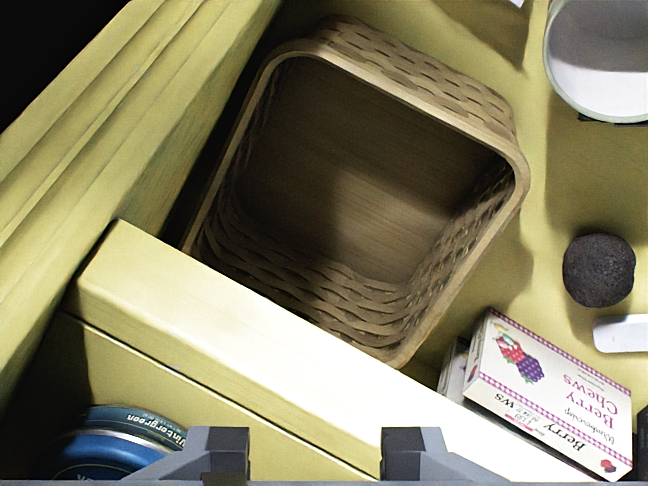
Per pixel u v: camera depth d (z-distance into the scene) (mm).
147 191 469
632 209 810
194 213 790
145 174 412
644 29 724
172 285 369
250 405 366
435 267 839
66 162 379
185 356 360
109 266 362
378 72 704
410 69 734
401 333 847
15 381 359
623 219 817
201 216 789
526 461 390
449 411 390
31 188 366
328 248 896
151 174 440
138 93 432
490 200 770
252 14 516
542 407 838
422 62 760
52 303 338
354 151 833
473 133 693
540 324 895
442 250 837
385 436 247
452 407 392
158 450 367
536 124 788
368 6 765
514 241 853
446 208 844
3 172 361
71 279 355
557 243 844
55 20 1086
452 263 798
